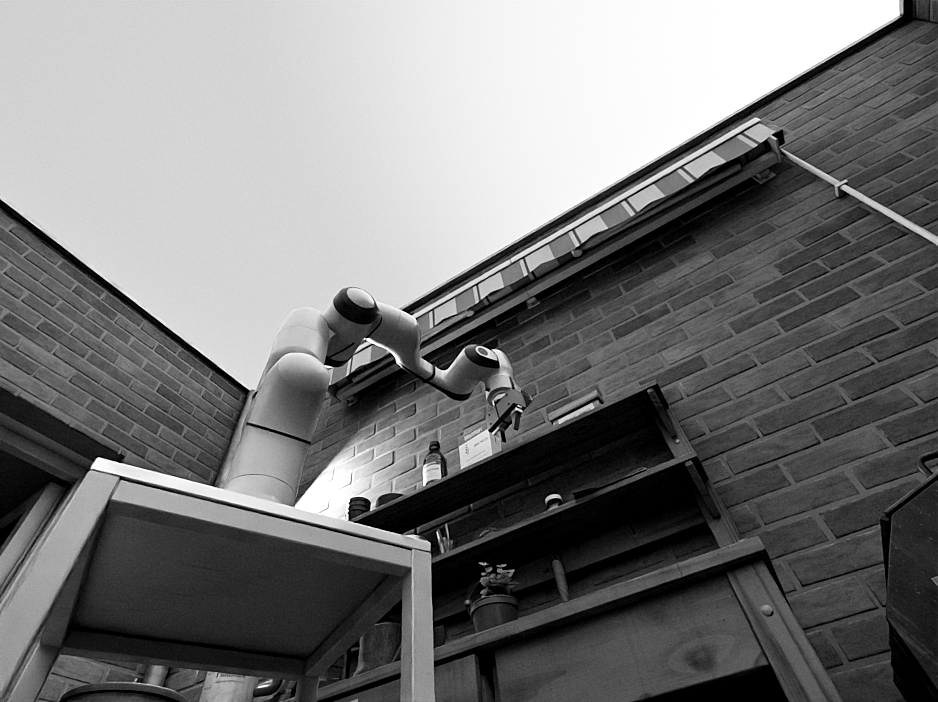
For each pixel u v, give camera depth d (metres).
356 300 1.143
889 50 2.101
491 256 2.718
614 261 2.173
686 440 1.389
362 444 2.293
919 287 1.384
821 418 1.297
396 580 0.653
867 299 1.440
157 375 2.653
